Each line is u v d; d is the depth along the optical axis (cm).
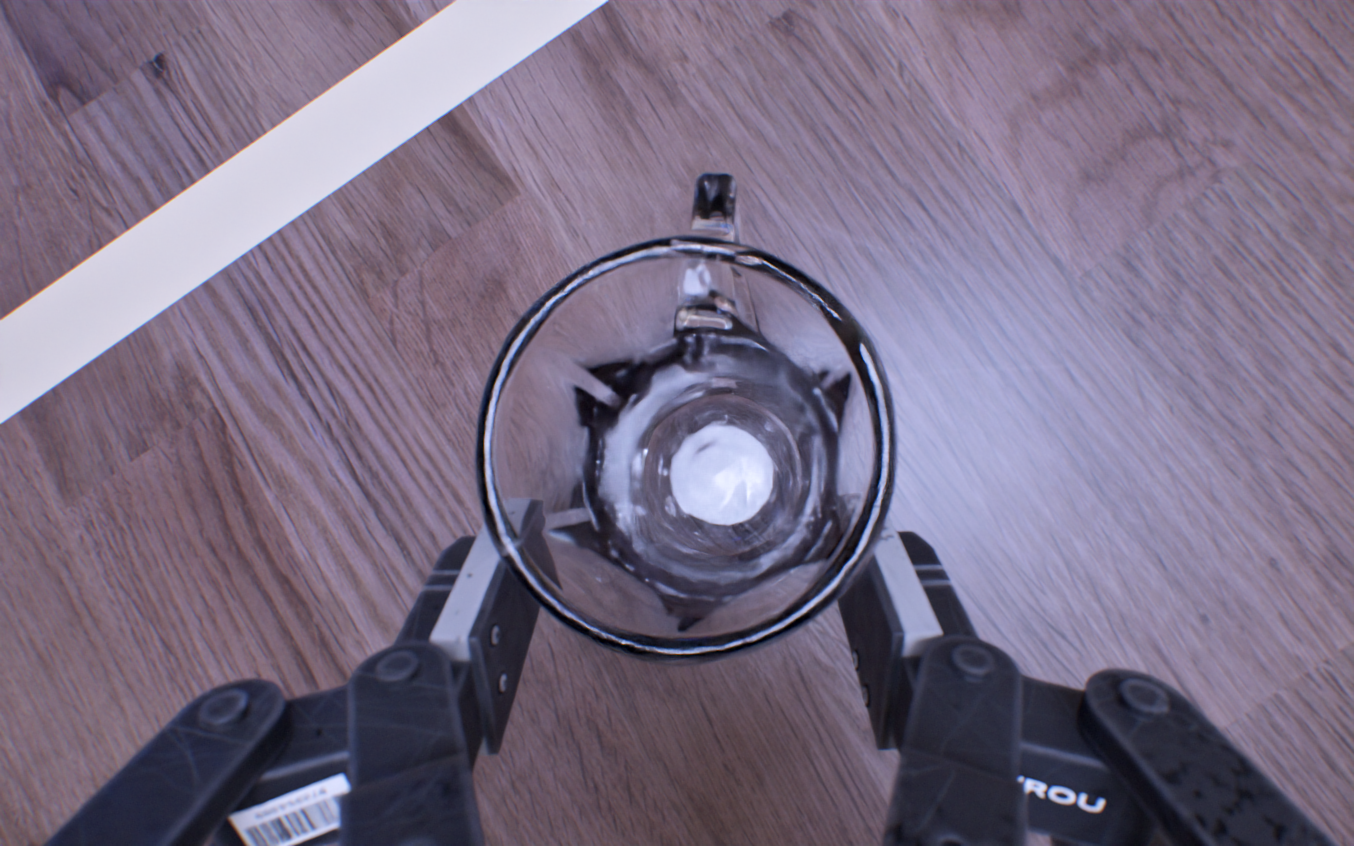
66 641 23.2
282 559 22.7
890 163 22.1
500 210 23.3
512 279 23.0
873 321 21.6
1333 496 19.8
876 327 21.6
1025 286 21.3
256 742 8.3
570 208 23.0
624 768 20.9
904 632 10.0
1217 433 20.3
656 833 20.6
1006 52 22.1
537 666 21.5
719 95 22.9
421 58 24.1
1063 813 9.0
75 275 24.6
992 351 21.2
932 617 10.2
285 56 24.7
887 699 10.5
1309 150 20.8
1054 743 8.8
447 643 9.9
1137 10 21.8
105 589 23.3
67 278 24.6
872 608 11.1
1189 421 20.4
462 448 22.5
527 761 21.2
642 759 20.9
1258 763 19.2
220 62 25.0
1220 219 20.9
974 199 21.7
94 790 22.5
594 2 23.7
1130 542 20.2
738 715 20.8
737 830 20.4
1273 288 20.5
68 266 24.7
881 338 21.5
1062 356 20.9
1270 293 20.5
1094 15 21.9
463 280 23.1
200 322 24.0
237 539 23.0
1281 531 19.8
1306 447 20.0
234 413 23.5
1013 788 7.1
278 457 23.1
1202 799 7.5
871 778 20.2
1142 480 20.3
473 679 10.2
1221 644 19.7
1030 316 21.1
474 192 23.4
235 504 23.1
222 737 8.3
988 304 21.3
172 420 23.7
